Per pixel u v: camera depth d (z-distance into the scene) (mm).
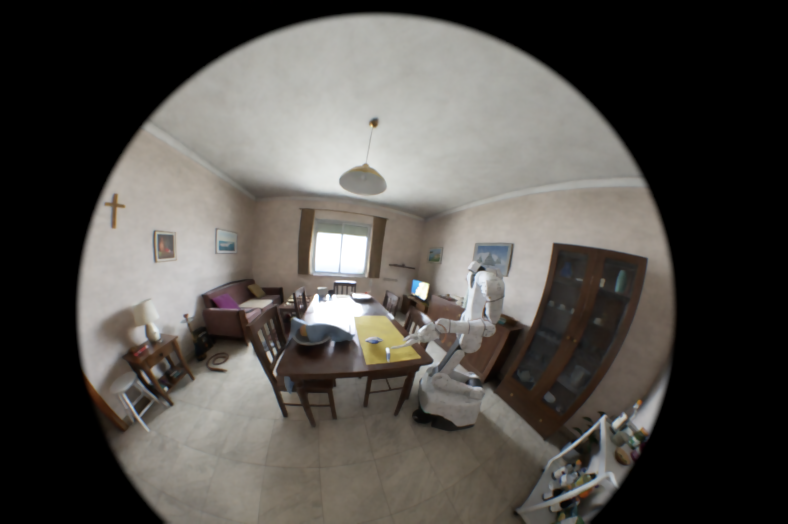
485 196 1501
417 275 3883
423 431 931
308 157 1159
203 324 1239
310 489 424
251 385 1047
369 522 288
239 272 2122
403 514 334
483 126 433
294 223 2565
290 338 737
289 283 3027
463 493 400
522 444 597
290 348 717
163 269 527
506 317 1492
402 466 650
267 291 2771
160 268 486
